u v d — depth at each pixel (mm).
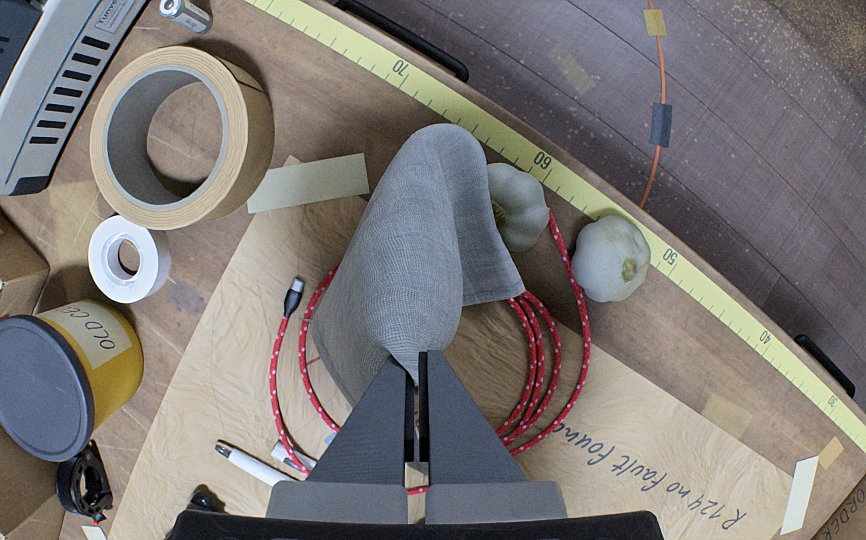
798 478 347
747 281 1173
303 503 88
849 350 1192
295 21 303
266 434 354
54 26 231
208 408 352
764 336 327
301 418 350
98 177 278
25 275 309
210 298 338
